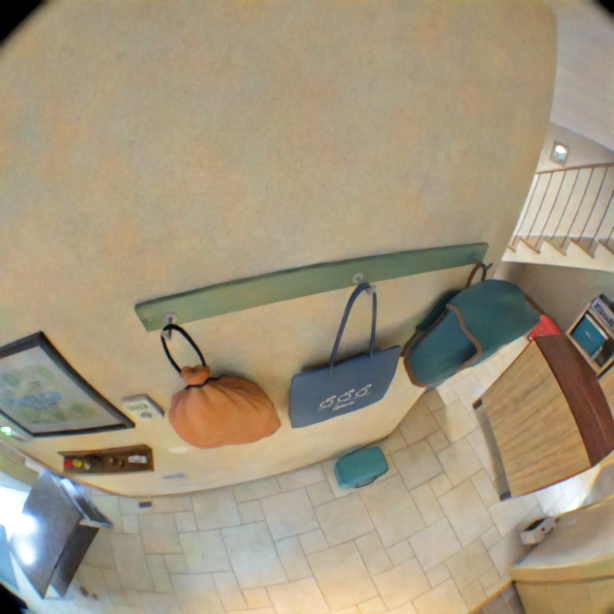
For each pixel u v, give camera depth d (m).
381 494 1.552
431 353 0.663
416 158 0.372
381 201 0.416
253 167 0.309
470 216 0.511
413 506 1.467
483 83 0.275
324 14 0.167
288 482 1.613
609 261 1.313
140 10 0.081
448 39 0.207
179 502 1.390
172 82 0.184
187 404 0.503
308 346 0.635
